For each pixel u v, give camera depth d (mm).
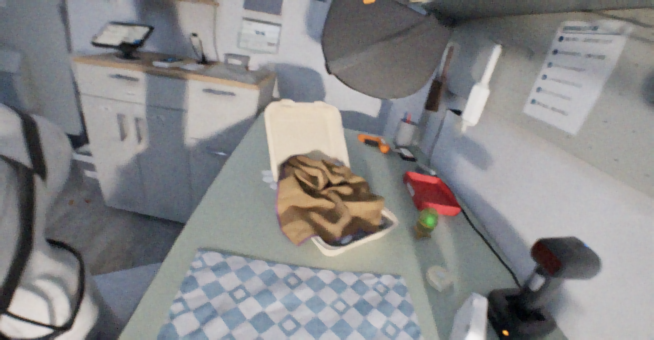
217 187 523
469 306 326
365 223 496
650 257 270
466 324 298
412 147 1087
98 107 987
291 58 1412
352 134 1043
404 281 415
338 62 362
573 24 410
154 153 1122
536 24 506
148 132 1070
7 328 173
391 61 363
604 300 316
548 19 472
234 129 1102
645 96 285
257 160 670
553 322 330
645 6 284
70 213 1178
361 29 349
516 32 571
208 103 1036
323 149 634
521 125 534
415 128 1010
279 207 462
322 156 629
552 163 467
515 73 567
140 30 985
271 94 1430
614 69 333
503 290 380
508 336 319
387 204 630
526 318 334
